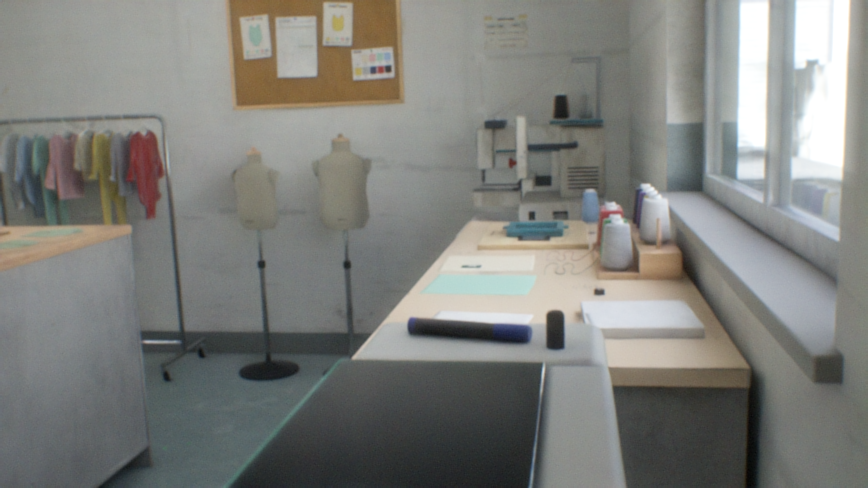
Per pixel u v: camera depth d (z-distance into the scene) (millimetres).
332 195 3841
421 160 4148
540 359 772
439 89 4074
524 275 1897
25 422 2356
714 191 2205
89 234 2725
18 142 4045
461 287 1795
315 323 4387
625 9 3868
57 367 2509
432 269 2013
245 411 3594
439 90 4075
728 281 1303
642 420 1237
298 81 4171
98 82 4362
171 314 4517
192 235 4419
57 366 2509
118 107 4367
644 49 3093
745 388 1204
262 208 3941
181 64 4270
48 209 4130
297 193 4283
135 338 2964
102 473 2743
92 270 2700
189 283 4469
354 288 4319
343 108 4169
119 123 4381
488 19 3977
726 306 1485
